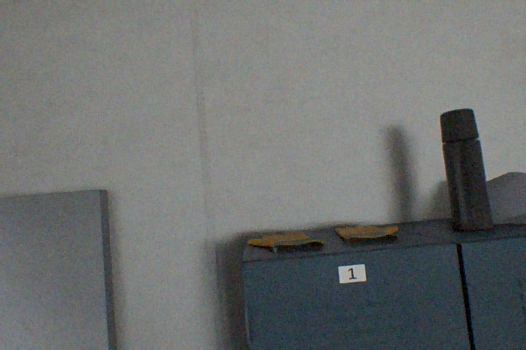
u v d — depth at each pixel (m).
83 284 0.699
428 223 0.981
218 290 1.061
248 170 1.098
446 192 1.088
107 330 0.692
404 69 1.126
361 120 1.111
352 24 1.142
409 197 1.087
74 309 0.694
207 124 1.113
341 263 0.626
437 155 1.099
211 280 1.064
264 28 1.142
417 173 1.094
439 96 1.117
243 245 1.076
